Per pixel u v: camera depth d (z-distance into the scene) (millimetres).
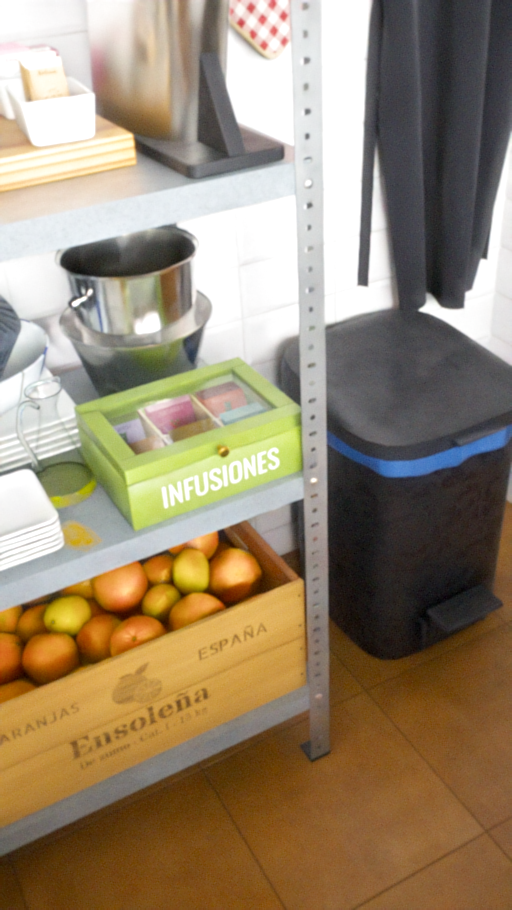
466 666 1719
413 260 1700
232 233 1566
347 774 1535
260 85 1462
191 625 1291
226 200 972
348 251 1703
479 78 1536
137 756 1361
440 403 1510
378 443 1436
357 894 1360
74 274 1244
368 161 1612
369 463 1483
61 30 1280
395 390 1540
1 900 1381
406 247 1679
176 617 1334
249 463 1185
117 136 988
